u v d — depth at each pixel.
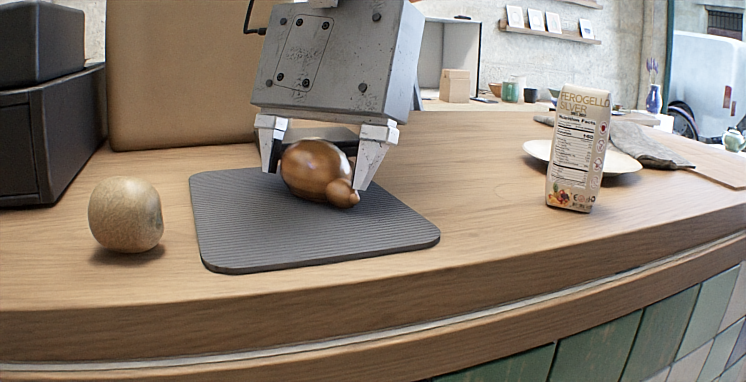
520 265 0.299
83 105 0.441
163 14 0.486
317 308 0.255
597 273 0.334
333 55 0.337
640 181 0.475
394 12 0.316
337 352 0.254
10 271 0.226
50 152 0.323
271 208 0.346
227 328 0.239
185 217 0.332
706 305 0.420
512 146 0.609
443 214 0.361
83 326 0.209
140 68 0.494
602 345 0.350
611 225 0.346
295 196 0.374
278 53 0.363
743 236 0.416
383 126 0.325
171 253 0.275
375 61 0.320
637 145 0.591
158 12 0.483
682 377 0.456
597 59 2.915
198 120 0.536
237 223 0.316
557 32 2.680
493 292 0.298
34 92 0.298
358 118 0.337
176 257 0.270
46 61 0.334
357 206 0.358
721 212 0.396
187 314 0.229
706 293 0.411
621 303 0.340
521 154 0.567
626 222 0.353
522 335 0.303
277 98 0.358
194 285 0.241
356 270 0.270
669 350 0.413
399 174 0.461
